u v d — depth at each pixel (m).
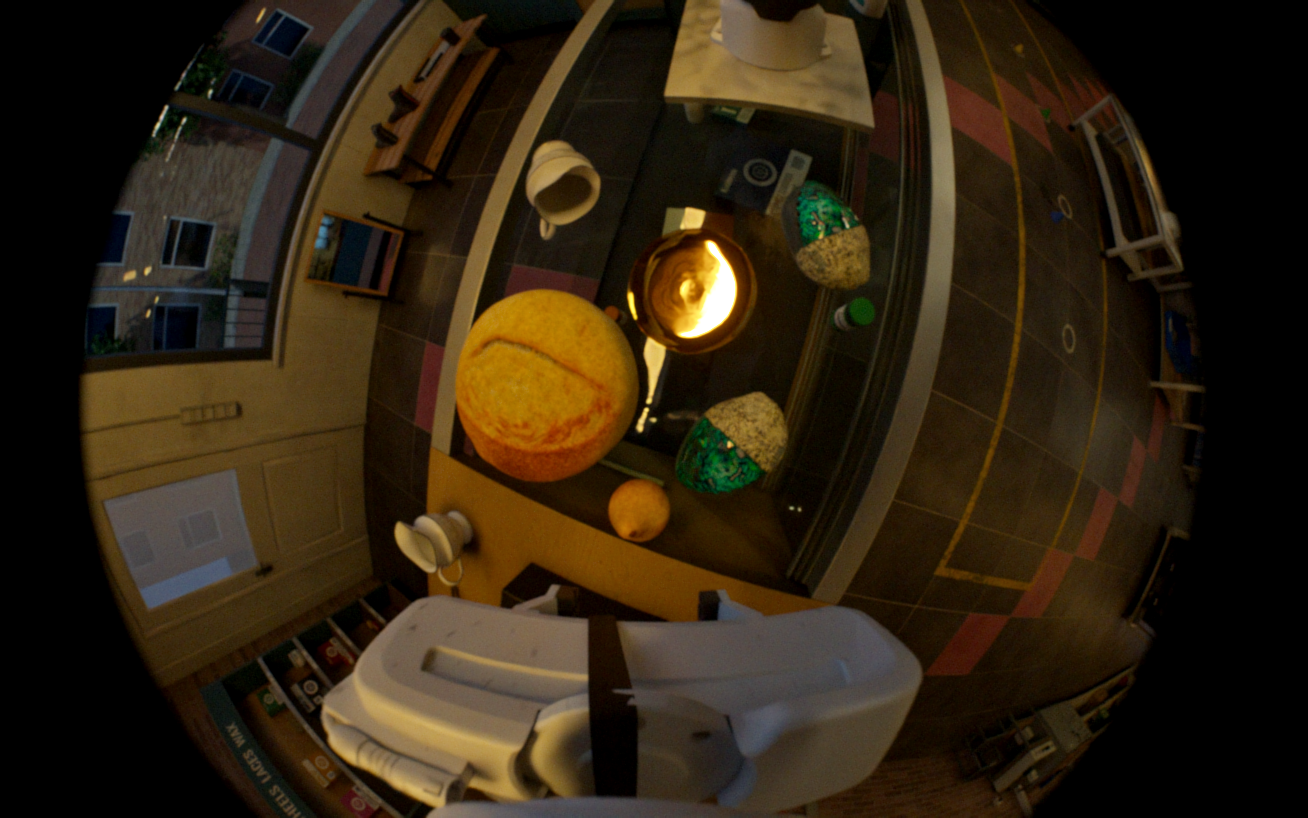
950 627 1.093
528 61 1.355
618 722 0.056
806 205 0.309
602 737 0.054
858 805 0.864
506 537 0.478
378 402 1.809
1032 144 0.654
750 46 0.275
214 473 0.749
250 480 0.996
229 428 0.843
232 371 0.825
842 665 0.080
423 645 0.082
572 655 0.094
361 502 1.935
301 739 0.513
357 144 1.064
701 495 0.396
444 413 0.485
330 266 1.190
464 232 1.532
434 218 1.581
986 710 0.948
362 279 1.397
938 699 1.096
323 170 0.957
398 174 1.394
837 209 0.296
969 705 1.010
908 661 0.063
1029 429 0.935
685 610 0.420
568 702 0.063
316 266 1.114
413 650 0.077
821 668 0.082
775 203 0.344
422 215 1.605
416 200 1.614
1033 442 0.929
